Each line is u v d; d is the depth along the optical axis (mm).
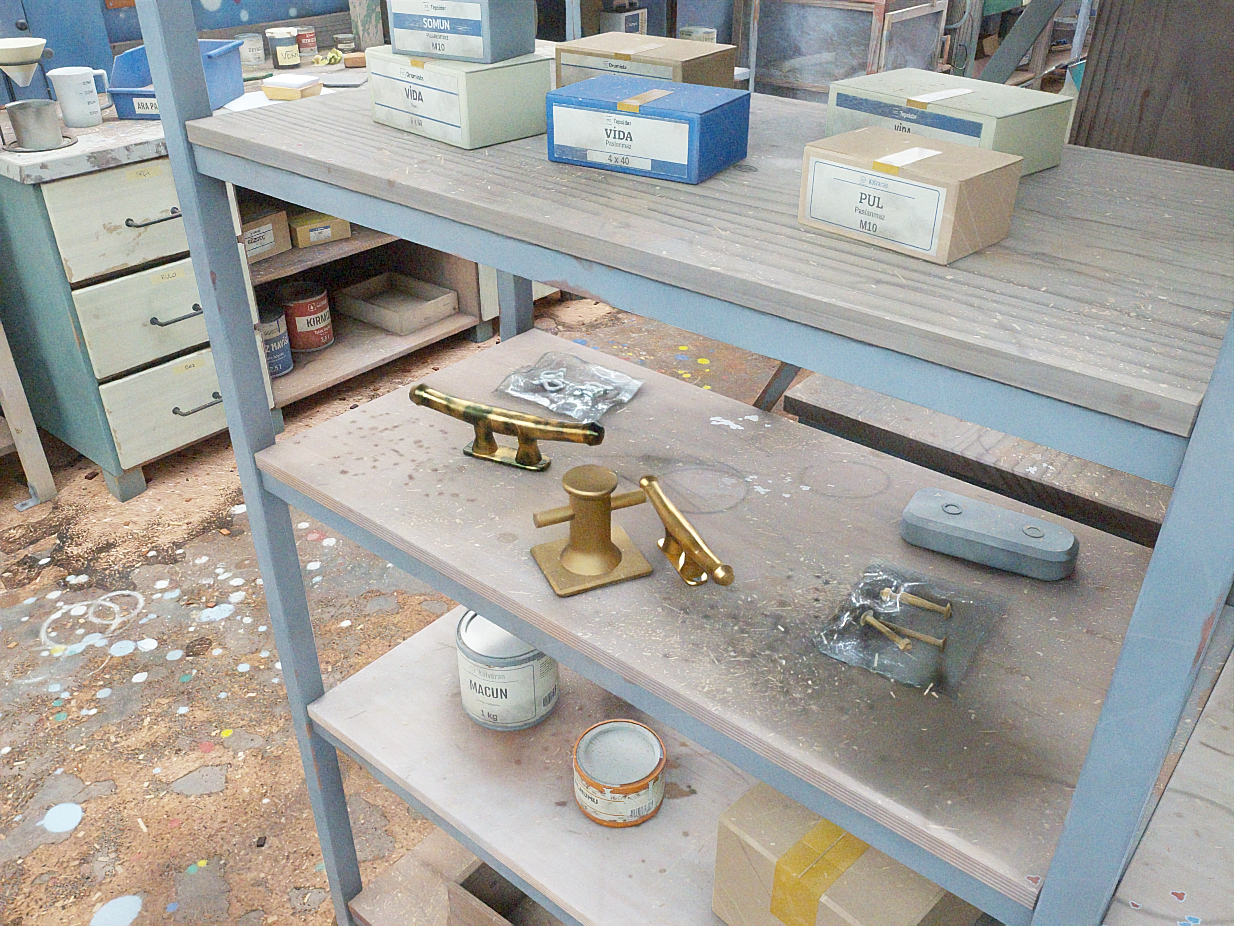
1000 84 813
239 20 3136
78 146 2246
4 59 2127
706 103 753
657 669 811
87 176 2236
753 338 613
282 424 2891
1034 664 817
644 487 961
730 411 1175
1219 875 651
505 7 824
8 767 1870
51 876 1674
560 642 871
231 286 1009
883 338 553
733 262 617
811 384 1411
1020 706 777
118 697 2022
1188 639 507
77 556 2417
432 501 1015
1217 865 657
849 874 908
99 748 1909
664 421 1155
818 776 726
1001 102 758
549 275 703
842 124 820
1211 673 810
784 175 775
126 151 2272
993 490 1256
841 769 724
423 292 3433
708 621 861
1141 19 960
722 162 779
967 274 601
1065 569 897
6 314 2584
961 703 780
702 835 1114
